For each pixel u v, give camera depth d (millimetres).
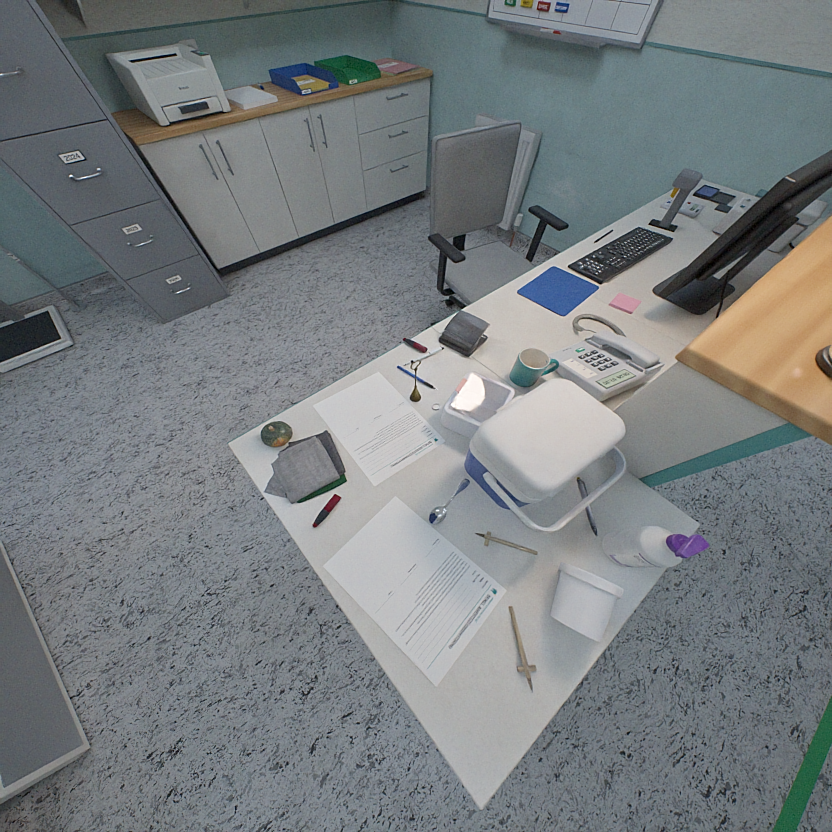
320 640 1145
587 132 1713
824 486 1441
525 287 1073
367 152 2210
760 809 929
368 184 2385
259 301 2125
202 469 1494
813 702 1053
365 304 2106
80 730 1007
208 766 979
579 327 941
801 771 969
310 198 2194
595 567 623
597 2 1393
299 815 925
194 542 1323
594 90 1588
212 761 984
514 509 572
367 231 2576
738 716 1035
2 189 1631
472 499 695
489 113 2019
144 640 1147
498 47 1769
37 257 1885
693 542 462
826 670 1096
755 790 949
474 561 630
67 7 1390
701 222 1294
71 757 938
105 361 1849
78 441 1574
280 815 926
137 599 1215
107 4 1444
